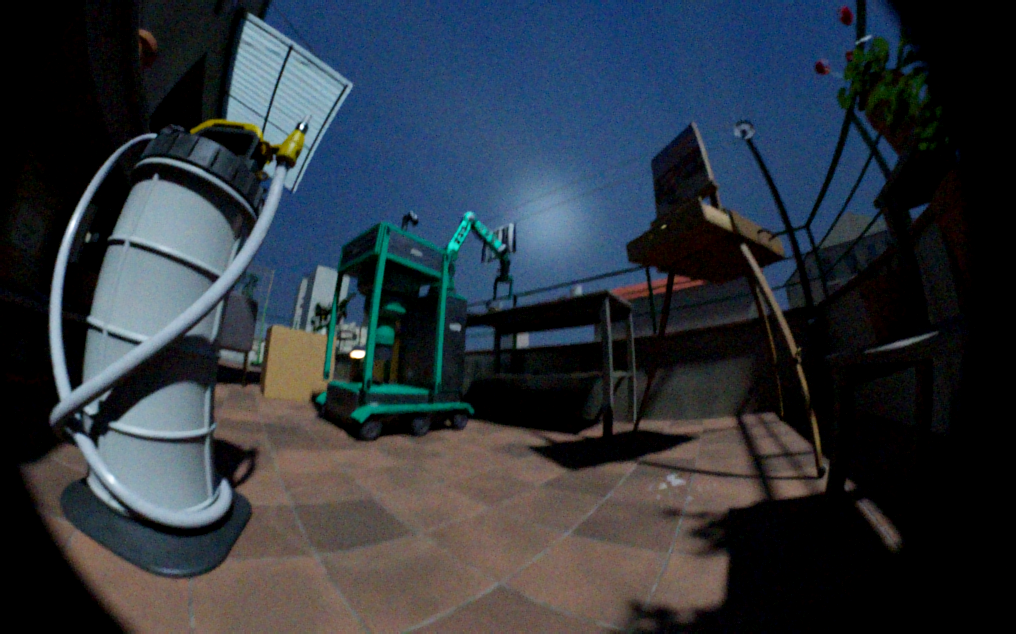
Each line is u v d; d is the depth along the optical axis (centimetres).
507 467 82.6
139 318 19.1
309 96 172.2
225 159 30.6
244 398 130.0
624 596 19.3
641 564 25.4
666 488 51.2
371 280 135.7
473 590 24.4
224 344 151.8
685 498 43.1
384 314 138.3
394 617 17.4
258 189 40.0
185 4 43.3
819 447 27.2
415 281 148.2
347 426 122.5
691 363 135.4
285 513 35.3
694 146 85.3
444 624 17.3
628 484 59.0
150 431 16.9
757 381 103.6
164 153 22.0
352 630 13.5
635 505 46.3
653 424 131.8
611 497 53.0
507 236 246.1
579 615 17.7
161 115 162.7
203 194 28.1
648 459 76.4
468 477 72.7
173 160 23.0
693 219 65.9
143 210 20.6
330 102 177.8
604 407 118.5
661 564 23.9
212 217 30.0
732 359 118.0
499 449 105.9
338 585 21.0
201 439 25.1
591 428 141.7
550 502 54.5
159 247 22.1
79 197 34.0
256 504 34.3
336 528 35.8
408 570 27.9
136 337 18.1
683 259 86.0
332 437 97.8
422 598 21.9
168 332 21.2
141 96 28.0
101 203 44.9
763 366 103.2
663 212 98.5
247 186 35.6
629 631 12.8
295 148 43.5
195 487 20.6
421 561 30.7
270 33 117.8
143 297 19.9
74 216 15.1
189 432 22.8
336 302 147.7
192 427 23.8
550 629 16.0
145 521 10.7
